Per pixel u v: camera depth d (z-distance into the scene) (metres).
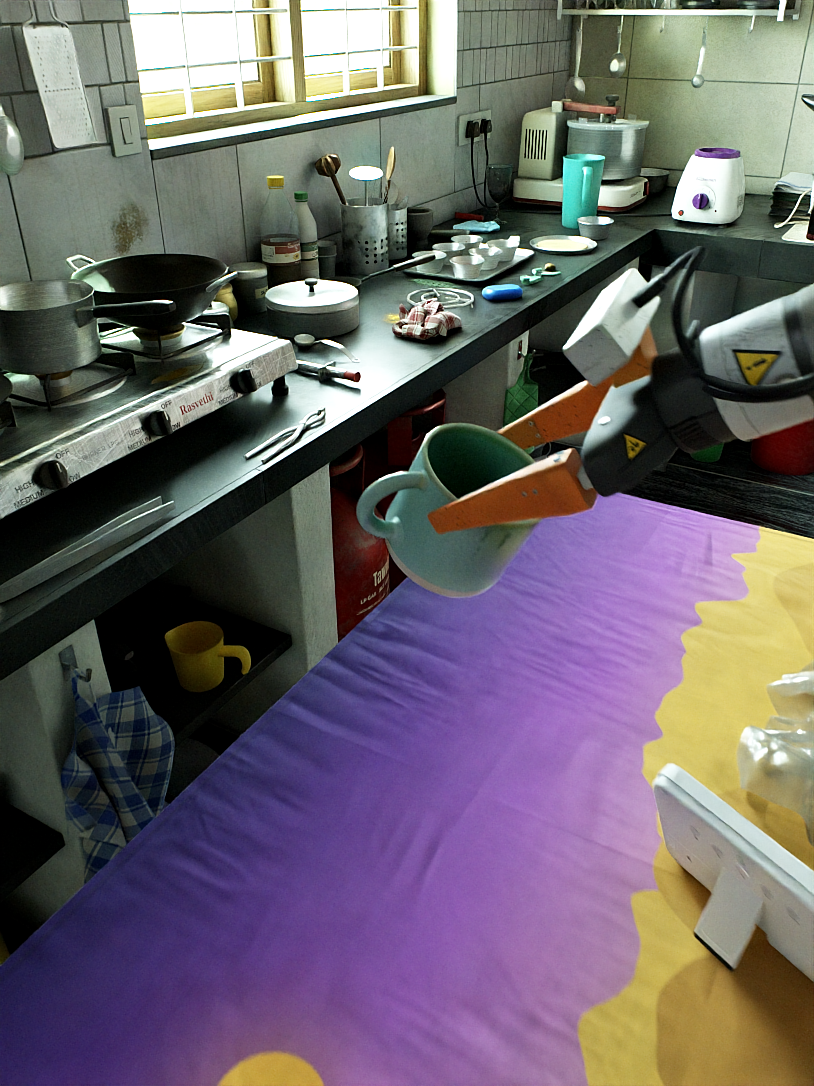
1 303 1.404
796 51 3.038
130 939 0.650
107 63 1.668
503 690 0.883
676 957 0.637
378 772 0.790
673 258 2.821
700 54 2.959
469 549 0.554
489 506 0.513
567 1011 0.603
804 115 3.109
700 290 2.951
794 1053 0.578
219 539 1.669
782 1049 0.581
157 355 1.507
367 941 0.648
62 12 1.563
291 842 0.725
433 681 0.895
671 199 3.216
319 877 0.696
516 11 2.954
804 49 3.024
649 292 0.477
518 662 0.920
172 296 1.458
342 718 0.849
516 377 2.234
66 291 1.442
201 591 1.768
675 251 2.809
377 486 0.536
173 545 1.245
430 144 2.706
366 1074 0.568
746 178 3.288
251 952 0.641
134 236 1.823
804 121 3.117
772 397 0.422
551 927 0.657
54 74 1.579
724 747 0.814
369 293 2.206
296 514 1.545
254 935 0.653
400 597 1.020
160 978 0.624
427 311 1.954
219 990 0.617
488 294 2.132
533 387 2.223
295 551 1.580
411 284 2.274
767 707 0.860
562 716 0.850
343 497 1.941
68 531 1.224
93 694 1.190
